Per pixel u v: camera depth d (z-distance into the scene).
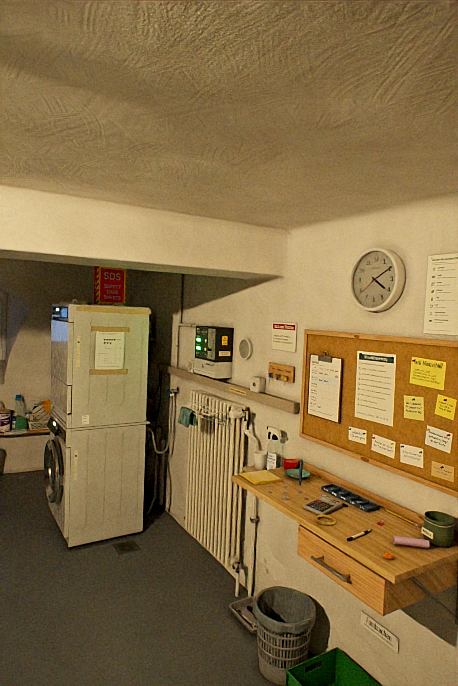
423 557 1.560
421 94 0.957
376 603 1.505
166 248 2.191
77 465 3.222
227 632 2.472
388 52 0.812
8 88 1.006
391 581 1.452
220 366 2.986
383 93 0.957
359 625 2.092
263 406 2.731
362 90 0.948
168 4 0.707
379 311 2.004
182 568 3.063
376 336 1.989
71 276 4.170
